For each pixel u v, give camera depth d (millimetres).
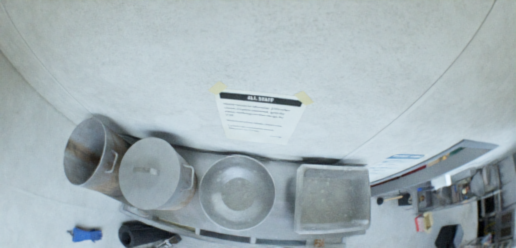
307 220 616
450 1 93
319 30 220
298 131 508
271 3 195
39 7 121
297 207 576
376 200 2194
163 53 289
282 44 254
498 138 303
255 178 716
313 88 334
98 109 553
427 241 1633
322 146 590
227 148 718
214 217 588
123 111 535
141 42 264
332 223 601
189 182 626
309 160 746
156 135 706
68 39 229
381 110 358
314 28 219
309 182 695
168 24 232
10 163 257
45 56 260
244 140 609
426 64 208
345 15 189
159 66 322
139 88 398
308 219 618
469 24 96
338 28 210
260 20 221
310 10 195
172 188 500
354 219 595
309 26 218
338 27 208
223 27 237
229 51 279
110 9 192
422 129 399
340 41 228
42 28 173
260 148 670
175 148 805
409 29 169
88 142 627
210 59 298
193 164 771
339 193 667
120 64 317
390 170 844
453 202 1227
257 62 295
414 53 200
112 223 1165
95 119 563
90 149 647
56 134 659
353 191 663
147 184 494
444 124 348
